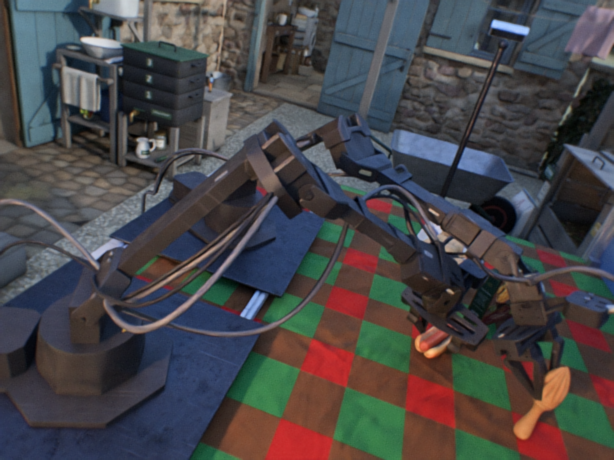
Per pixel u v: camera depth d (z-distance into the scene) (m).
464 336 0.702
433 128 5.537
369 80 4.148
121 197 2.762
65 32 3.049
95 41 3.036
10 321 0.573
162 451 0.519
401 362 0.773
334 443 0.606
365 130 0.769
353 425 0.638
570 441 0.697
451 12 4.918
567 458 0.666
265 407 0.633
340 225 1.187
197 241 0.926
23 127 2.997
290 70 8.166
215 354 0.666
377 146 4.973
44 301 0.687
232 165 0.492
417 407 0.692
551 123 5.206
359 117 0.765
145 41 3.102
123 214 2.595
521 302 0.629
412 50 5.055
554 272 0.569
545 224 2.633
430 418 0.678
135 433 0.531
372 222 0.552
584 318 0.560
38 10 2.783
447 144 3.406
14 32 2.701
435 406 0.701
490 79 1.154
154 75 2.789
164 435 0.537
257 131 4.526
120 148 3.079
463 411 0.705
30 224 2.330
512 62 5.028
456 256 0.669
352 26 5.178
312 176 0.479
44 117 3.099
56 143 3.265
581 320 0.563
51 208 2.505
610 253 1.241
